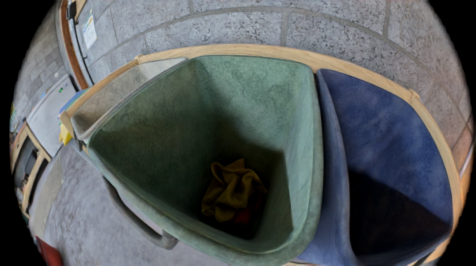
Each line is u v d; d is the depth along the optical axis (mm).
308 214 62
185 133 318
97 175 675
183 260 413
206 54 292
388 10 79
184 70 259
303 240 52
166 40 321
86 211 469
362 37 163
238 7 216
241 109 354
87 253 270
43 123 499
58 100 725
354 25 155
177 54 312
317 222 57
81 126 213
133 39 337
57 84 626
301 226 59
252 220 454
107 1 185
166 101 239
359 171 329
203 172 441
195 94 318
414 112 134
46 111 529
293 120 296
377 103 198
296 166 132
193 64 278
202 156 416
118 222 485
